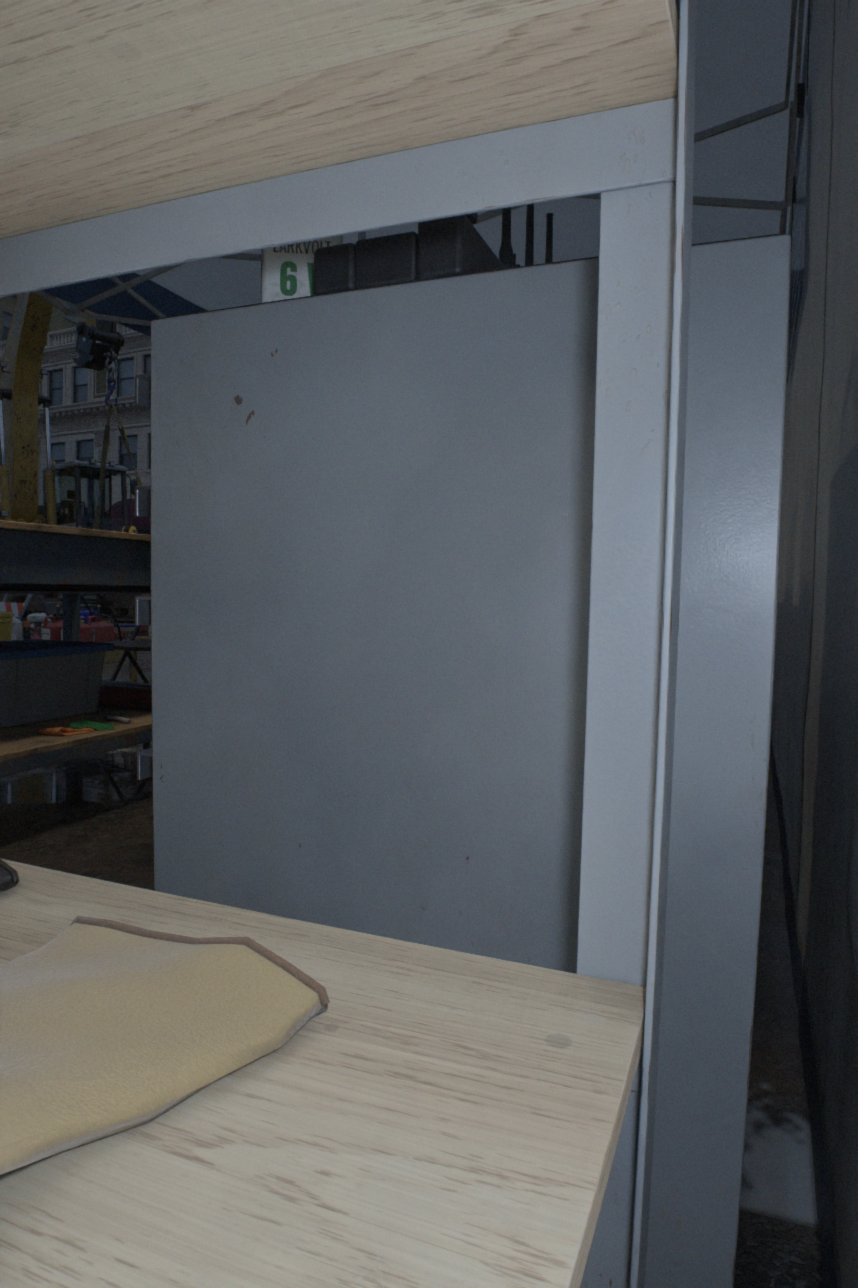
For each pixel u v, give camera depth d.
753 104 2.654
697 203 2.636
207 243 0.377
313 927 0.375
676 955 0.484
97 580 2.341
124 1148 0.222
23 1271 0.179
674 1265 0.495
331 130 0.323
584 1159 0.221
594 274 0.477
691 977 0.481
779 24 2.230
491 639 0.516
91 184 0.369
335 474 0.551
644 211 0.306
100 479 12.516
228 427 0.581
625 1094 0.259
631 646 0.318
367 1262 0.185
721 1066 0.477
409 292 0.522
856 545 0.747
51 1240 0.188
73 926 0.316
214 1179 0.211
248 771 0.593
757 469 0.450
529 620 0.506
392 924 0.556
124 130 0.324
